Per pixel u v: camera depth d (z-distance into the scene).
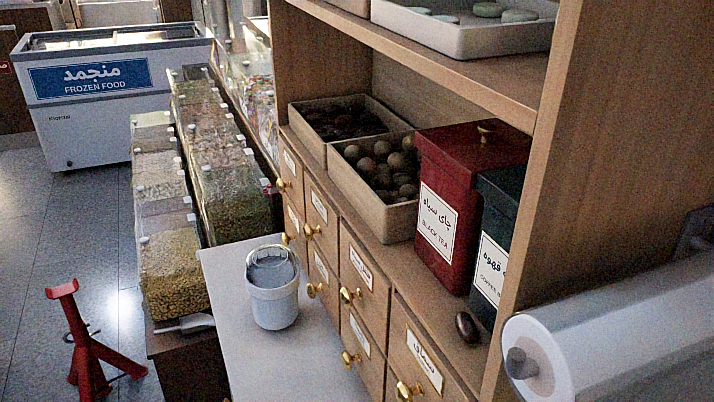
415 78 0.952
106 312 2.250
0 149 3.747
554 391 0.320
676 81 0.353
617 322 0.328
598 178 0.371
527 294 0.408
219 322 0.990
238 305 1.033
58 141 3.219
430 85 0.906
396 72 1.021
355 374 0.881
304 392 0.847
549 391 0.325
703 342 0.346
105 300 2.319
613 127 0.350
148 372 1.960
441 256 0.620
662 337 0.331
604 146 0.356
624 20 0.306
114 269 2.520
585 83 0.319
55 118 3.147
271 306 0.920
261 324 0.953
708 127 0.396
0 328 2.157
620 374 0.319
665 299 0.346
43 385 1.901
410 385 0.649
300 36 1.029
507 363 0.323
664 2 0.312
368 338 0.779
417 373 0.619
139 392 1.878
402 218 0.699
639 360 0.323
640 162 0.382
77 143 3.271
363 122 1.037
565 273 0.415
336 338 0.955
